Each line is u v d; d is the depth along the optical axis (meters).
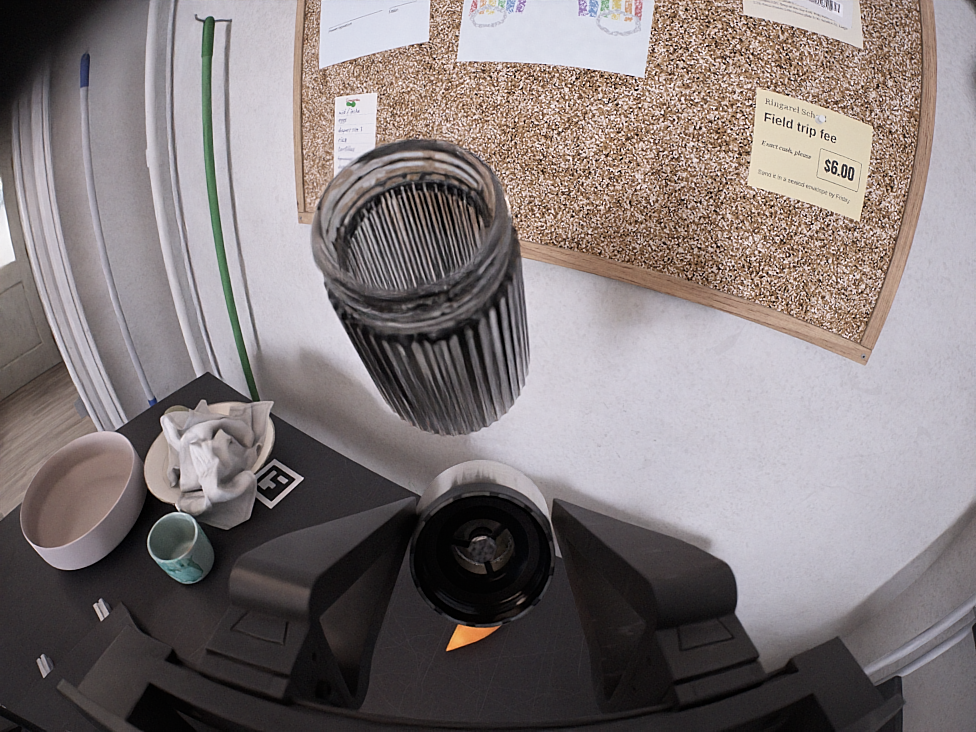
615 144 0.359
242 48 0.509
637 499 0.583
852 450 0.365
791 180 0.282
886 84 0.165
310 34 0.433
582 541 0.103
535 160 0.409
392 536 0.110
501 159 0.426
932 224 0.205
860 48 0.162
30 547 0.311
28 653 0.177
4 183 1.115
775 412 0.411
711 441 0.476
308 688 0.053
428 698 0.325
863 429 0.347
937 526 0.300
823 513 0.421
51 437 1.418
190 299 1.043
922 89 0.136
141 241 0.816
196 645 0.316
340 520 0.100
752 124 0.277
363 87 0.451
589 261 0.435
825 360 0.349
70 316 0.654
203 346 1.141
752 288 0.357
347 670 0.079
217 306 0.969
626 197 0.383
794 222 0.301
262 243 0.733
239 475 0.490
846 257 0.282
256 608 0.060
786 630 0.548
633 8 0.267
